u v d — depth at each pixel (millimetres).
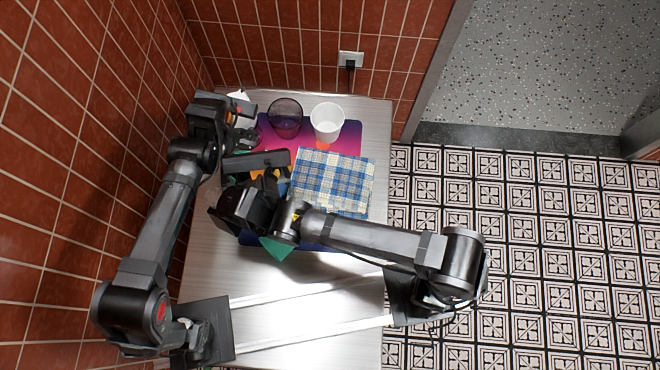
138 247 666
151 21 1273
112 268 1161
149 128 1315
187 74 1596
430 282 661
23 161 803
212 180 1152
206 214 1126
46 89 849
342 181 1140
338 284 1063
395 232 683
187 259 1094
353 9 1427
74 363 1022
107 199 1106
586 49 2507
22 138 795
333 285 1062
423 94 1865
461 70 2463
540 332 2074
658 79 2456
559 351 2051
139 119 1245
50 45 850
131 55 1170
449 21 1432
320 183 1138
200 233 1112
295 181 1140
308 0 1405
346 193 1131
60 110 895
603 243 2195
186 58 1573
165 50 1386
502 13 2571
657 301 2119
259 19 1511
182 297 1068
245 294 1071
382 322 1036
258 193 766
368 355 1034
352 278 1064
